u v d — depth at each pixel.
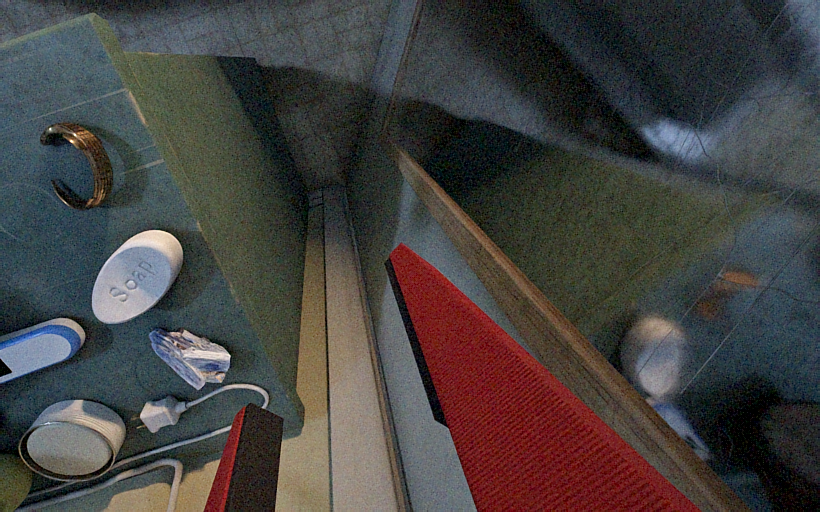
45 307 0.329
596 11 0.216
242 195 0.488
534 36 0.275
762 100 0.128
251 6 0.969
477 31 0.379
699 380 0.129
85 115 0.272
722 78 0.142
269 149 0.751
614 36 0.199
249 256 0.443
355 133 1.120
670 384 0.138
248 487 0.063
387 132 0.690
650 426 0.137
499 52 0.323
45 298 0.325
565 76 0.231
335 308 0.589
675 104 0.158
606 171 0.186
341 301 0.602
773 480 0.107
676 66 0.161
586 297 0.182
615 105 0.189
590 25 0.219
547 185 0.227
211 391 0.377
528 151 0.253
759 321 0.117
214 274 0.331
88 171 0.287
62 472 0.372
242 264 0.413
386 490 0.335
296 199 0.879
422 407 0.341
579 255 0.192
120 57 0.271
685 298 0.139
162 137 0.297
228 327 0.354
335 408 0.422
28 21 0.937
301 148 1.123
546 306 0.204
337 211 0.960
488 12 0.362
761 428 0.111
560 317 0.196
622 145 0.180
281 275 0.553
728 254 0.129
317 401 0.458
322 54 1.028
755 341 0.117
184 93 0.401
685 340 0.136
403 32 0.762
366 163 0.867
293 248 0.687
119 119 0.275
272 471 0.069
